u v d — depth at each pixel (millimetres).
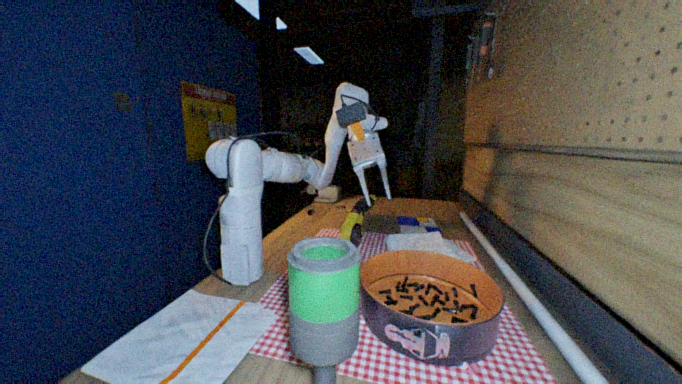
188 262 1902
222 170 558
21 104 1036
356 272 229
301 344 229
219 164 553
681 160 270
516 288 552
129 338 419
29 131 1062
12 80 1009
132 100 1458
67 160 1187
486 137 913
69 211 1202
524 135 629
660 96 299
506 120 743
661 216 319
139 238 1534
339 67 10978
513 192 738
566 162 507
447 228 971
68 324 1218
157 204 1638
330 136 864
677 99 280
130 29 1431
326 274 212
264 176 707
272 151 709
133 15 1443
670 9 292
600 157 421
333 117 843
